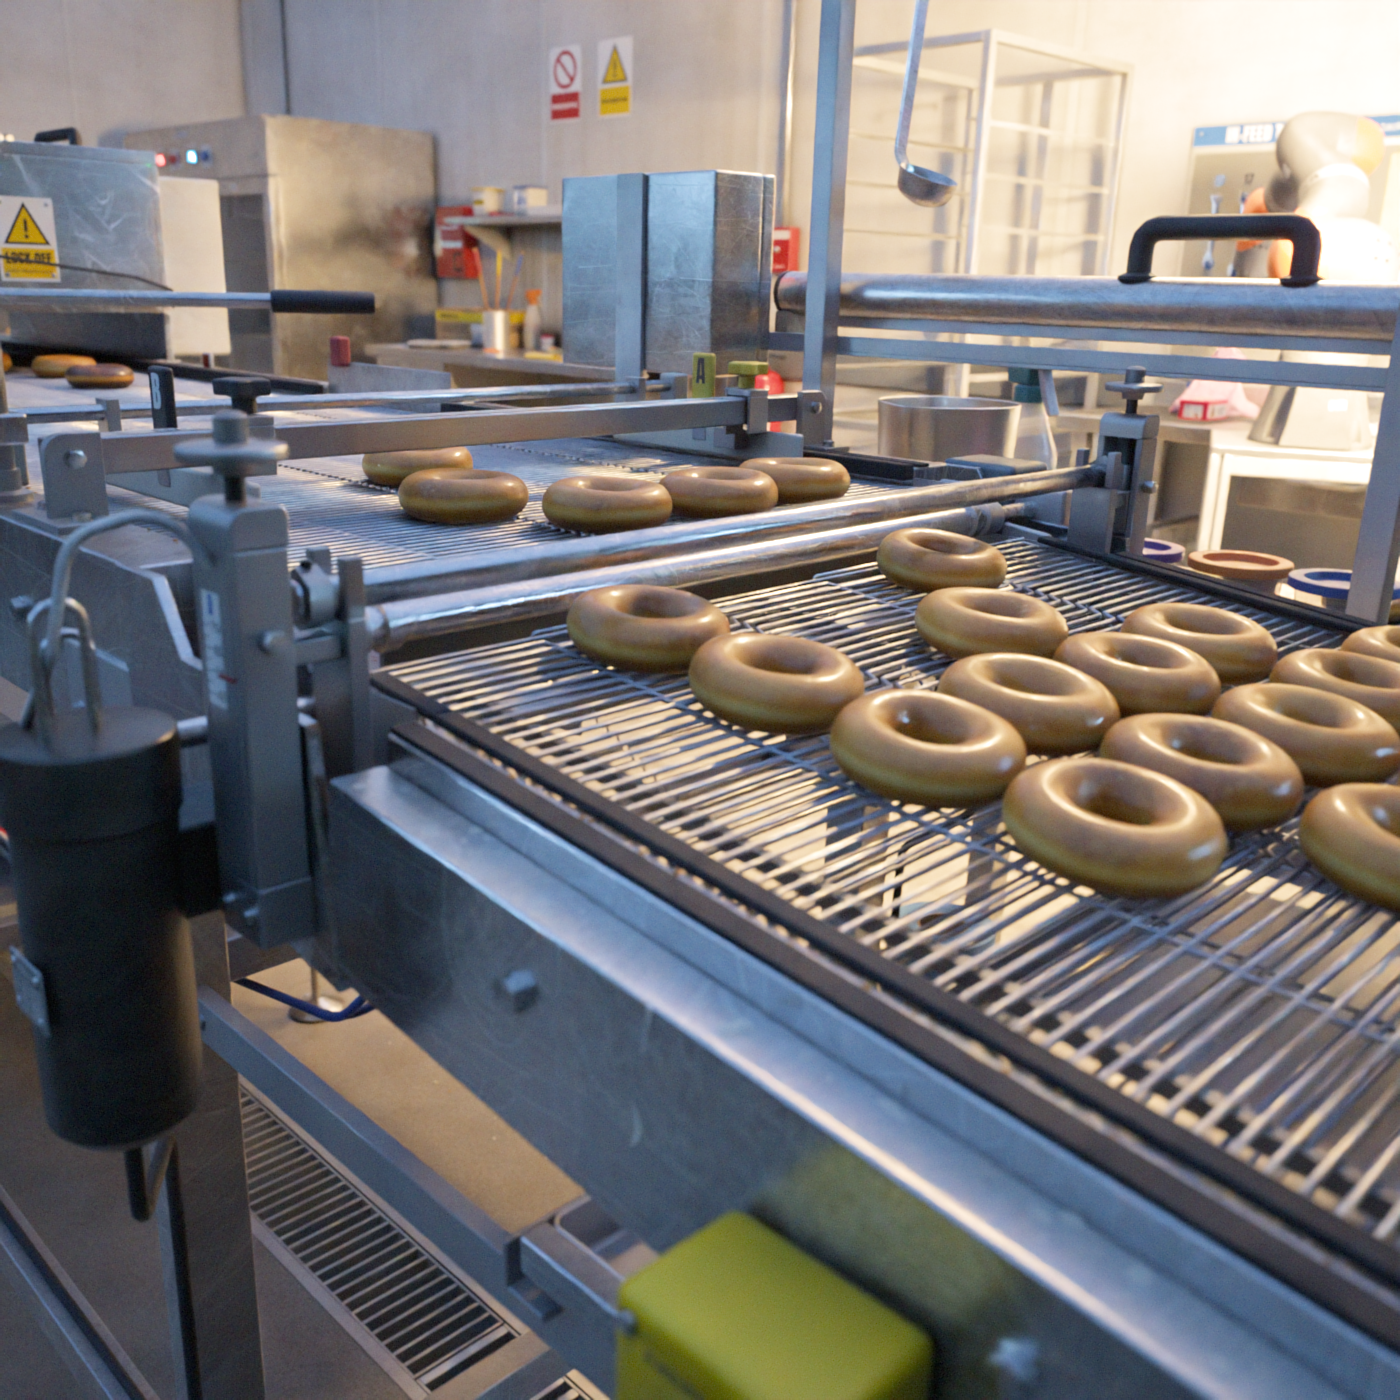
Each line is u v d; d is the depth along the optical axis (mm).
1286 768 594
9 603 814
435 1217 626
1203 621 815
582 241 1465
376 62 6231
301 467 1162
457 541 862
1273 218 1054
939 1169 383
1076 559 1028
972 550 921
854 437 4661
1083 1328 341
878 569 939
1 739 558
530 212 5248
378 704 635
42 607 537
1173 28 3625
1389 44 3266
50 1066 589
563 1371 1146
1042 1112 383
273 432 870
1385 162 3307
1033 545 1058
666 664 693
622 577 801
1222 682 769
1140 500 1067
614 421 1079
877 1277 392
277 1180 1821
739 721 638
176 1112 610
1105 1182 363
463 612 723
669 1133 451
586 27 5211
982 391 4234
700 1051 431
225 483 546
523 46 5490
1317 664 741
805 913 473
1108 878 512
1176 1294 347
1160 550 1261
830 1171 398
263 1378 908
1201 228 1093
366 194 5829
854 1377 360
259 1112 1984
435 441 964
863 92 4366
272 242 5592
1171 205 3720
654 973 462
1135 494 1061
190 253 2200
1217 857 523
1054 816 527
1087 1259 356
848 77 1277
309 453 897
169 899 587
